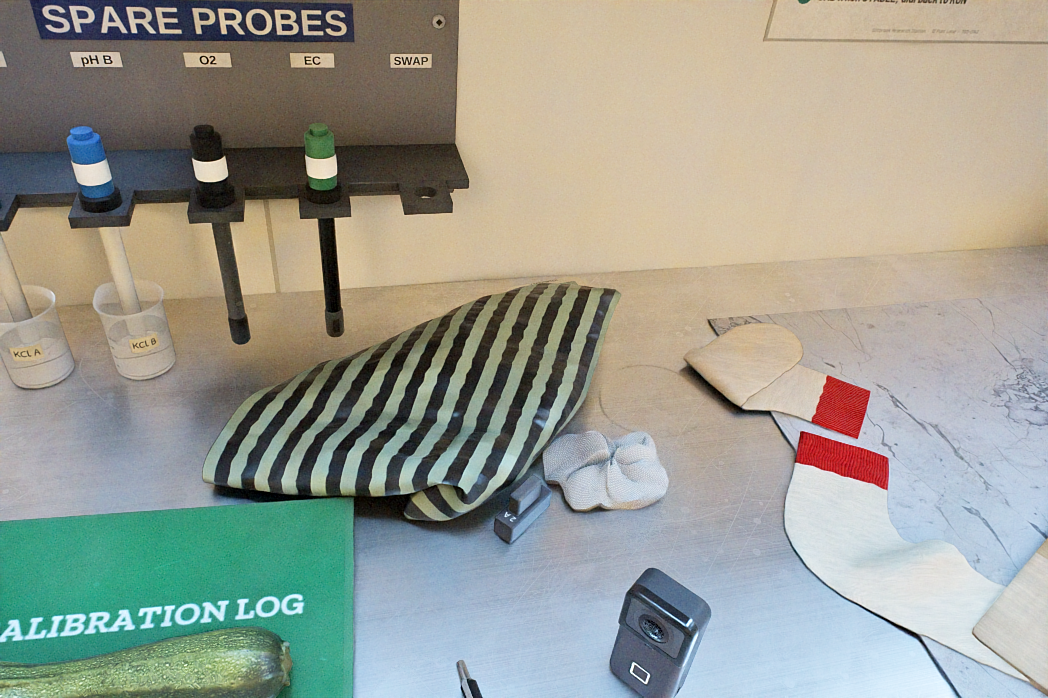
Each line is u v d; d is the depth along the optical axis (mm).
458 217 684
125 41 532
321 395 541
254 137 593
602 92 642
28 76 531
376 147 615
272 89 574
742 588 491
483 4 577
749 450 585
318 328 652
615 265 757
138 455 531
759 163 722
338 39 562
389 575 476
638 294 731
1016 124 764
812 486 558
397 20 564
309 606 433
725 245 773
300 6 543
